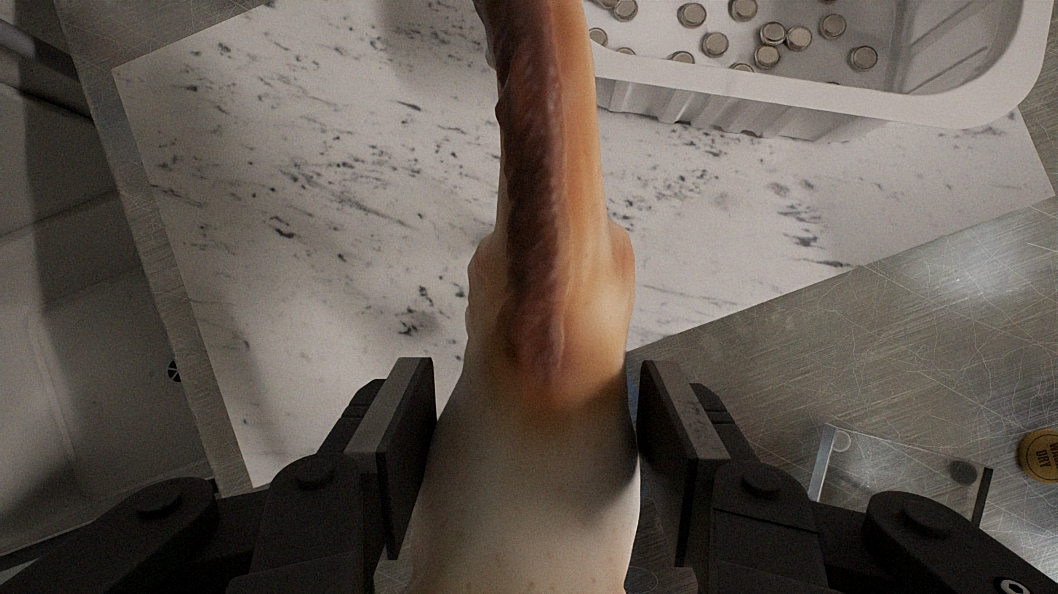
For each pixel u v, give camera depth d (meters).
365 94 0.263
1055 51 0.241
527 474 0.095
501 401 0.099
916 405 0.242
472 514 0.095
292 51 0.267
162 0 0.274
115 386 0.851
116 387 0.851
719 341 0.249
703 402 0.101
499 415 0.099
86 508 0.804
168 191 0.270
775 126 0.231
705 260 0.250
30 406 0.821
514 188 0.089
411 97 0.262
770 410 0.247
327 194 0.264
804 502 0.068
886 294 0.244
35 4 0.377
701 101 0.224
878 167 0.245
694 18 0.249
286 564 0.059
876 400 0.244
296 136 0.266
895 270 0.244
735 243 0.249
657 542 0.249
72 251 0.722
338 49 0.265
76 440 0.853
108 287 0.855
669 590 0.248
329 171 0.264
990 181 0.241
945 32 0.220
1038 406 0.239
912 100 0.185
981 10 0.201
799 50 0.245
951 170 0.242
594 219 0.096
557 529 0.092
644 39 0.252
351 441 0.083
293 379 0.263
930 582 0.058
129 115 0.272
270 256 0.265
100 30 0.276
